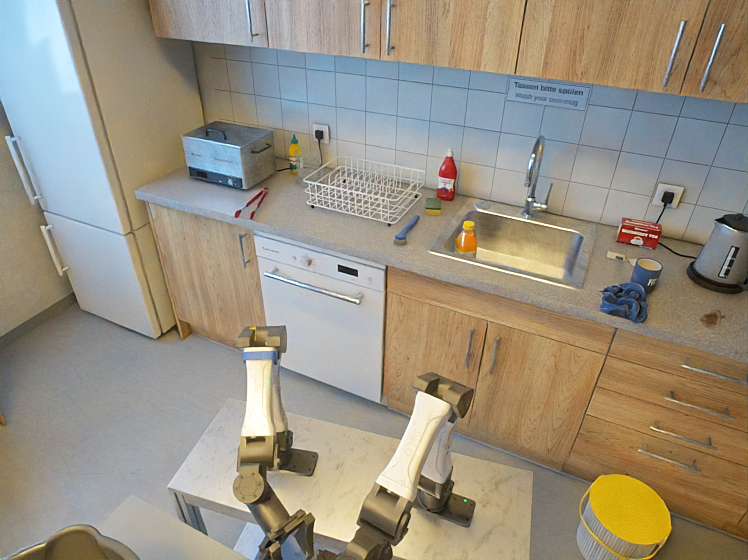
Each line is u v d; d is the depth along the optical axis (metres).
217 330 2.608
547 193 2.004
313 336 2.273
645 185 1.887
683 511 1.945
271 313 2.322
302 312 2.223
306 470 1.289
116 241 2.433
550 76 1.550
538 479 2.107
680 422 1.677
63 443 2.232
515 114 1.967
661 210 1.906
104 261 2.574
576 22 1.447
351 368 2.269
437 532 1.167
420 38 1.664
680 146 1.770
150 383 2.537
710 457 1.693
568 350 1.730
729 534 1.900
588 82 1.512
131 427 2.310
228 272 2.329
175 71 2.399
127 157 2.283
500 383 1.941
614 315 1.548
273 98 2.422
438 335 1.957
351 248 1.876
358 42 1.764
